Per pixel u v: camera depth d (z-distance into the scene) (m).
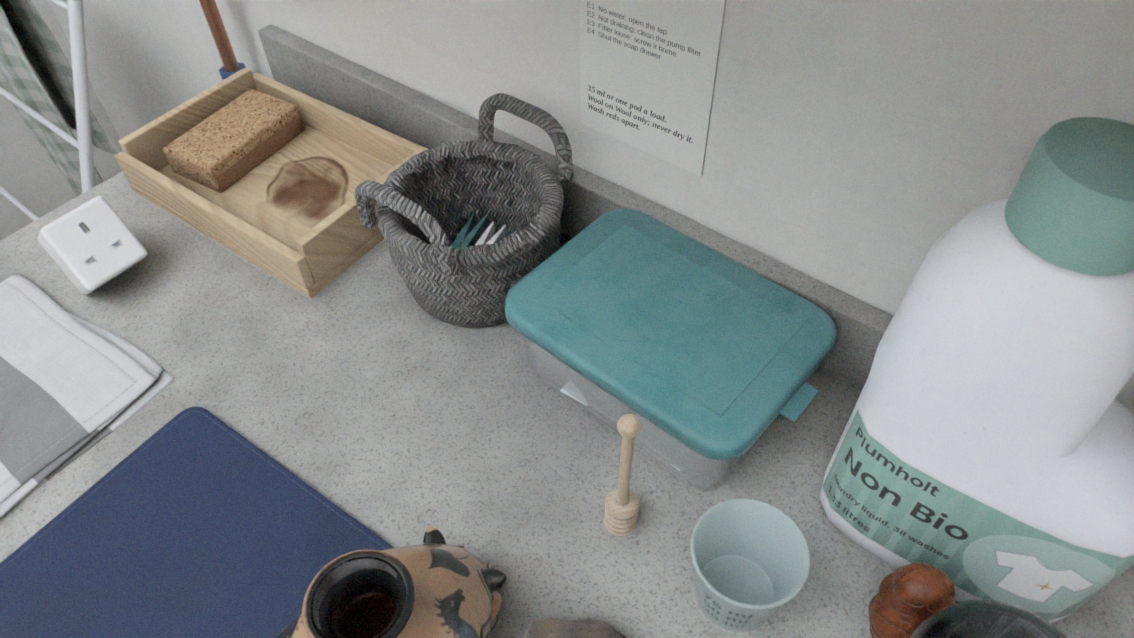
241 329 0.587
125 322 0.594
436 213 0.621
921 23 0.380
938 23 0.375
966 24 0.367
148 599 0.446
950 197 0.428
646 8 0.477
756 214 0.527
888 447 0.390
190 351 0.574
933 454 0.371
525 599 0.447
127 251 0.590
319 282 0.606
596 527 0.475
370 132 0.683
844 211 0.479
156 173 0.650
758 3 0.429
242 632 0.433
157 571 0.458
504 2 0.553
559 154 0.551
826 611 0.438
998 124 0.386
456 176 0.609
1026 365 0.311
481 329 0.581
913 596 0.385
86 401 0.540
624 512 0.453
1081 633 0.425
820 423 0.520
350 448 0.516
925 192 0.436
